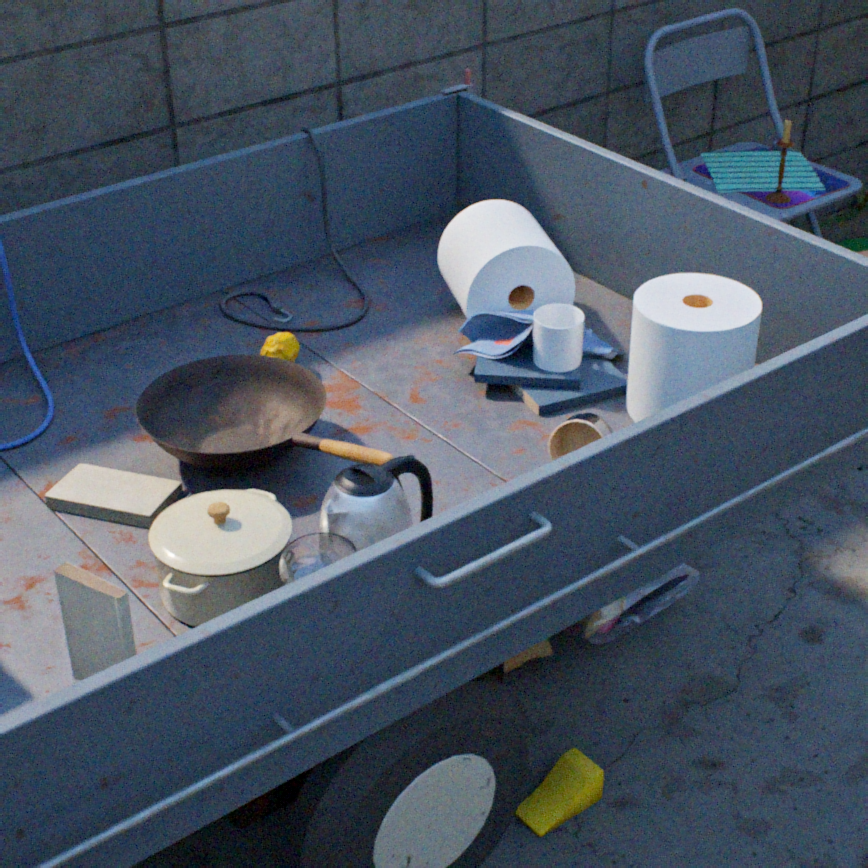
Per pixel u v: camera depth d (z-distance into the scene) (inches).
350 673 68.77
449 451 92.46
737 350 90.16
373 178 116.26
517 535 72.29
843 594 115.04
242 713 65.27
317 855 80.20
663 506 79.28
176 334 105.76
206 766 65.27
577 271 113.76
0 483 89.89
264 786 68.35
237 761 64.13
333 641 67.05
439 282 112.40
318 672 67.31
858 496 126.27
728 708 104.35
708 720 103.35
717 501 82.47
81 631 72.44
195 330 106.25
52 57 105.71
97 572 82.34
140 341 104.93
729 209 98.81
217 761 65.58
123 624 70.32
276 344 99.28
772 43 155.39
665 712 104.06
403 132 116.19
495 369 97.75
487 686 84.19
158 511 86.40
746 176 139.62
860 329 84.28
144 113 112.28
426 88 128.57
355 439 93.74
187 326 106.77
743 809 96.32
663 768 99.49
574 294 102.54
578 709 104.40
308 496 88.43
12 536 85.27
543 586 75.49
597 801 96.96
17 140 106.74
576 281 112.34
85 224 101.88
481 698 83.44
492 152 117.11
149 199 104.24
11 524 86.28
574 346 96.74
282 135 121.13
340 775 79.23
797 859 92.75
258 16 114.93
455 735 82.21
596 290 111.03
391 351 103.37
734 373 91.03
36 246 100.24
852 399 87.03
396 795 81.12
